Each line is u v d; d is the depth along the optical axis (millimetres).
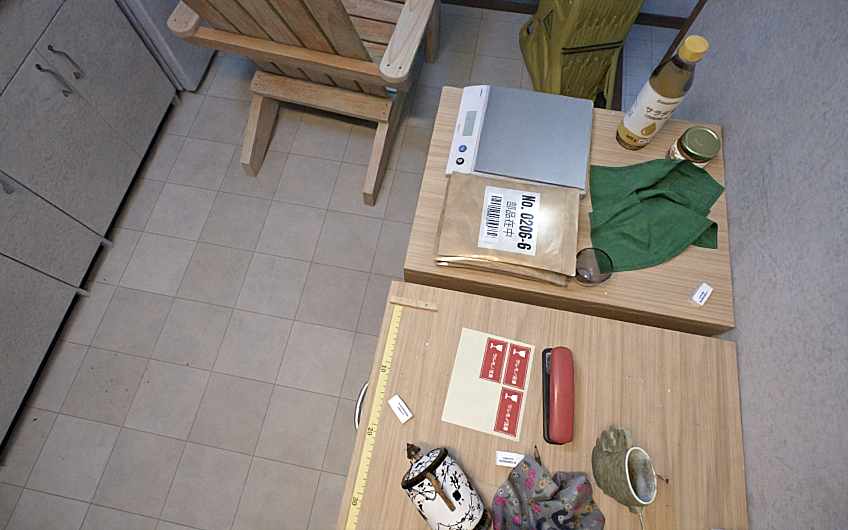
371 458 705
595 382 744
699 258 824
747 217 800
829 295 600
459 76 2046
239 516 1399
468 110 925
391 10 1719
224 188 1840
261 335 1611
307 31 1236
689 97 1104
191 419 1507
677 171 876
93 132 1540
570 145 870
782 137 746
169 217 1792
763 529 641
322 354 1583
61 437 1490
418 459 638
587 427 718
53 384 1555
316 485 1429
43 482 1441
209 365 1573
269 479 1437
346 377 1553
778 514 620
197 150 1911
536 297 830
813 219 650
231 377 1557
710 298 795
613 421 721
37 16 1283
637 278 811
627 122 868
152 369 1570
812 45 714
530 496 650
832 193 625
